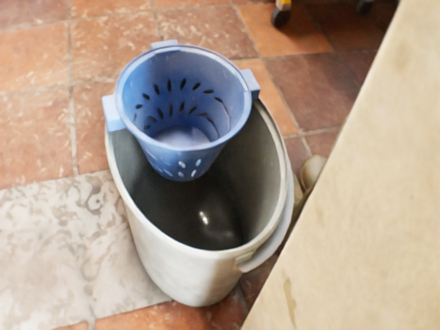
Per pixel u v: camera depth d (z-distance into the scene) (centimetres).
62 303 64.1
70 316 63.1
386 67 18.2
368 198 21.4
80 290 66.1
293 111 101.9
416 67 16.2
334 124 101.6
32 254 68.2
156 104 66.9
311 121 100.8
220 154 77.8
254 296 70.9
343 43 126.2
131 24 114.2
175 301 68.1
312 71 113.7
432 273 17.0
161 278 62.5
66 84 95.6
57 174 79.3
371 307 22.3
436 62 15.0
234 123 60.5
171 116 70.1
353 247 23.5
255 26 123.0
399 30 16.8
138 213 46.9
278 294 37.5
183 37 113.7
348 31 131.7
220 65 63.7
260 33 121.0
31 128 85.3
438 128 15.5
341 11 139.8
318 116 102.4
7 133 83.3
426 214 17.0
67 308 63.7
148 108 65.5
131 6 120.0
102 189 79.2
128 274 69.6
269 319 41.3
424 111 16.2
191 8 124.0
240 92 61.0
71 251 70.1
